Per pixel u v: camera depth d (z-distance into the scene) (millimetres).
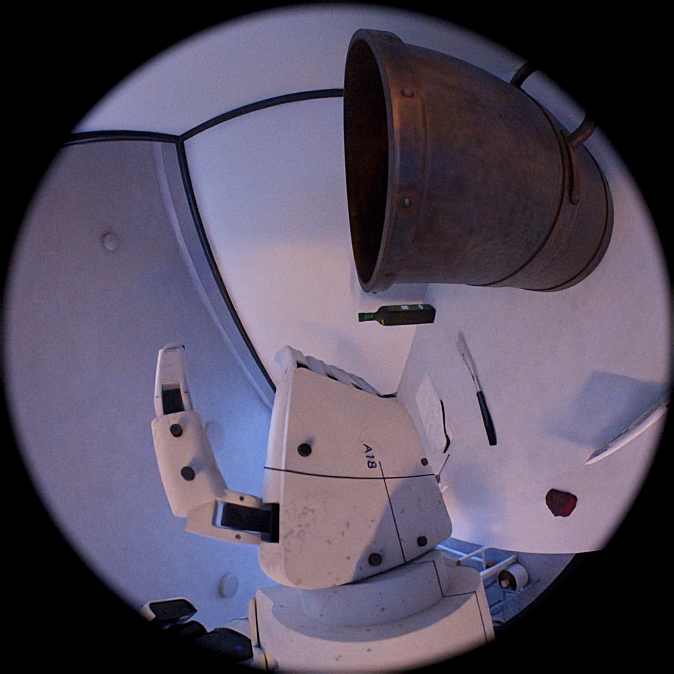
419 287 650
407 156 56
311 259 572
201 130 225
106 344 537
